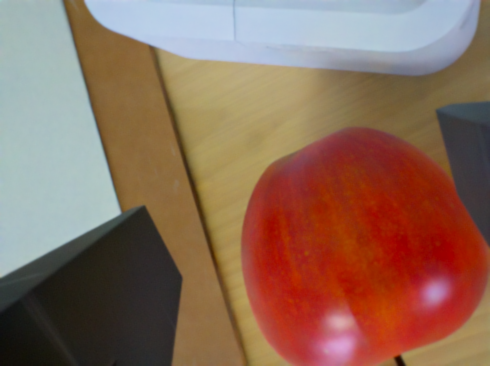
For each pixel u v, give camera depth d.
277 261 0.170
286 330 0.171
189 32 0.193
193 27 0.191
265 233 0.174
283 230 0.169
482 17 0.213
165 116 0.244
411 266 0.159
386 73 0.223
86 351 0.055
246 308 0.240
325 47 0.182
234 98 0.240
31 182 0.262
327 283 0.161
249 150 0.238
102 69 0.252
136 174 0.249
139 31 0.198
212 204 0.243
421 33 0.172
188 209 0.242
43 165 0.260
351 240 0.161
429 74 0.218
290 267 0.167
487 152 0.053
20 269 0.058
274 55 0.210
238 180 0.240
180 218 0.243
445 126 0.064
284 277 0.168
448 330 0.170
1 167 0.266
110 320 0.059
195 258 0.242
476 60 0.214
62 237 0.258
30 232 0.263
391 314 0.160
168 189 0.245
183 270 0.244
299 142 0.233
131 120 0.249
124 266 0.064
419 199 0.166
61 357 0.051
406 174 0.169
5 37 0.264
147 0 0.193
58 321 0.052
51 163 0.259
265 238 0.174
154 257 0.071
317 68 0.230
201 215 0.243
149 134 0.247
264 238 0.174
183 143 0.246
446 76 0.217
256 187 0.188
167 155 0.244
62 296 0.053
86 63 0.254
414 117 0.220
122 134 0.250
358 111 0.226
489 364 0.214
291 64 0.228
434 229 0.163
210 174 0.243
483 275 0.172
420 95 0.219
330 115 0.229
